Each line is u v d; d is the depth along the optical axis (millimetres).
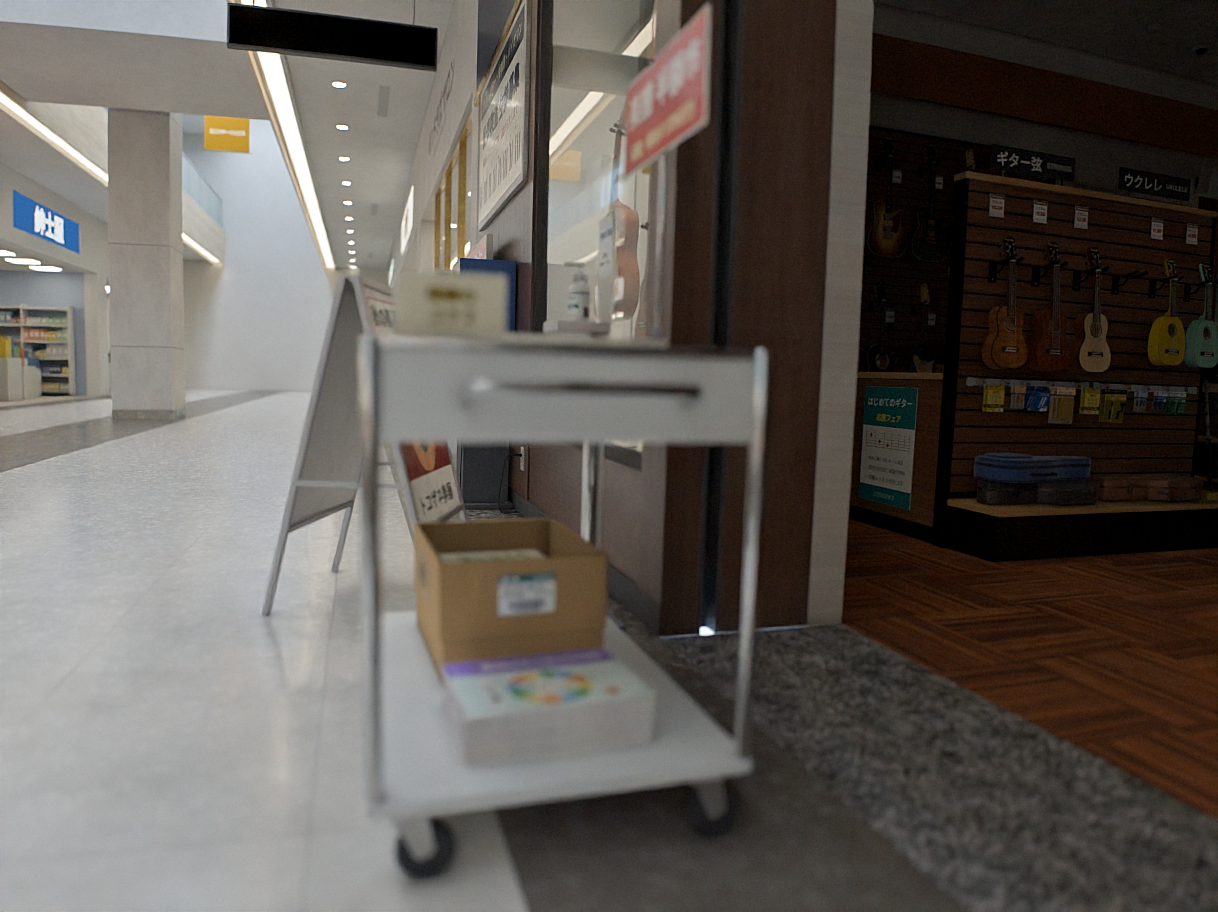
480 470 4347
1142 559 3459
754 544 1192
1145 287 3830
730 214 2199
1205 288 3808
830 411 2348
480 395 1058
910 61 6155
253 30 6298
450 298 1077
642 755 1236
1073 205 3657
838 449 2370
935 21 6189
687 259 2166
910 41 6136
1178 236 3878
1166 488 3678
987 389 3497
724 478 2270
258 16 6296
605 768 1191
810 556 2383
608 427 1115
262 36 6323
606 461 2780
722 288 2253
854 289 2327
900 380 3920
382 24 6580
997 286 3561
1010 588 2911
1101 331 3607
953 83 6291
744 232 2206
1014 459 3387
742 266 2215
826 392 2337
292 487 2306
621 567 2626
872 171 6540
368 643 1042
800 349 2296
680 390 1067
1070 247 3663
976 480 3644
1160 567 3304
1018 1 5838
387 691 1454
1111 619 2531
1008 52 6423
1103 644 2276
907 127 6616
